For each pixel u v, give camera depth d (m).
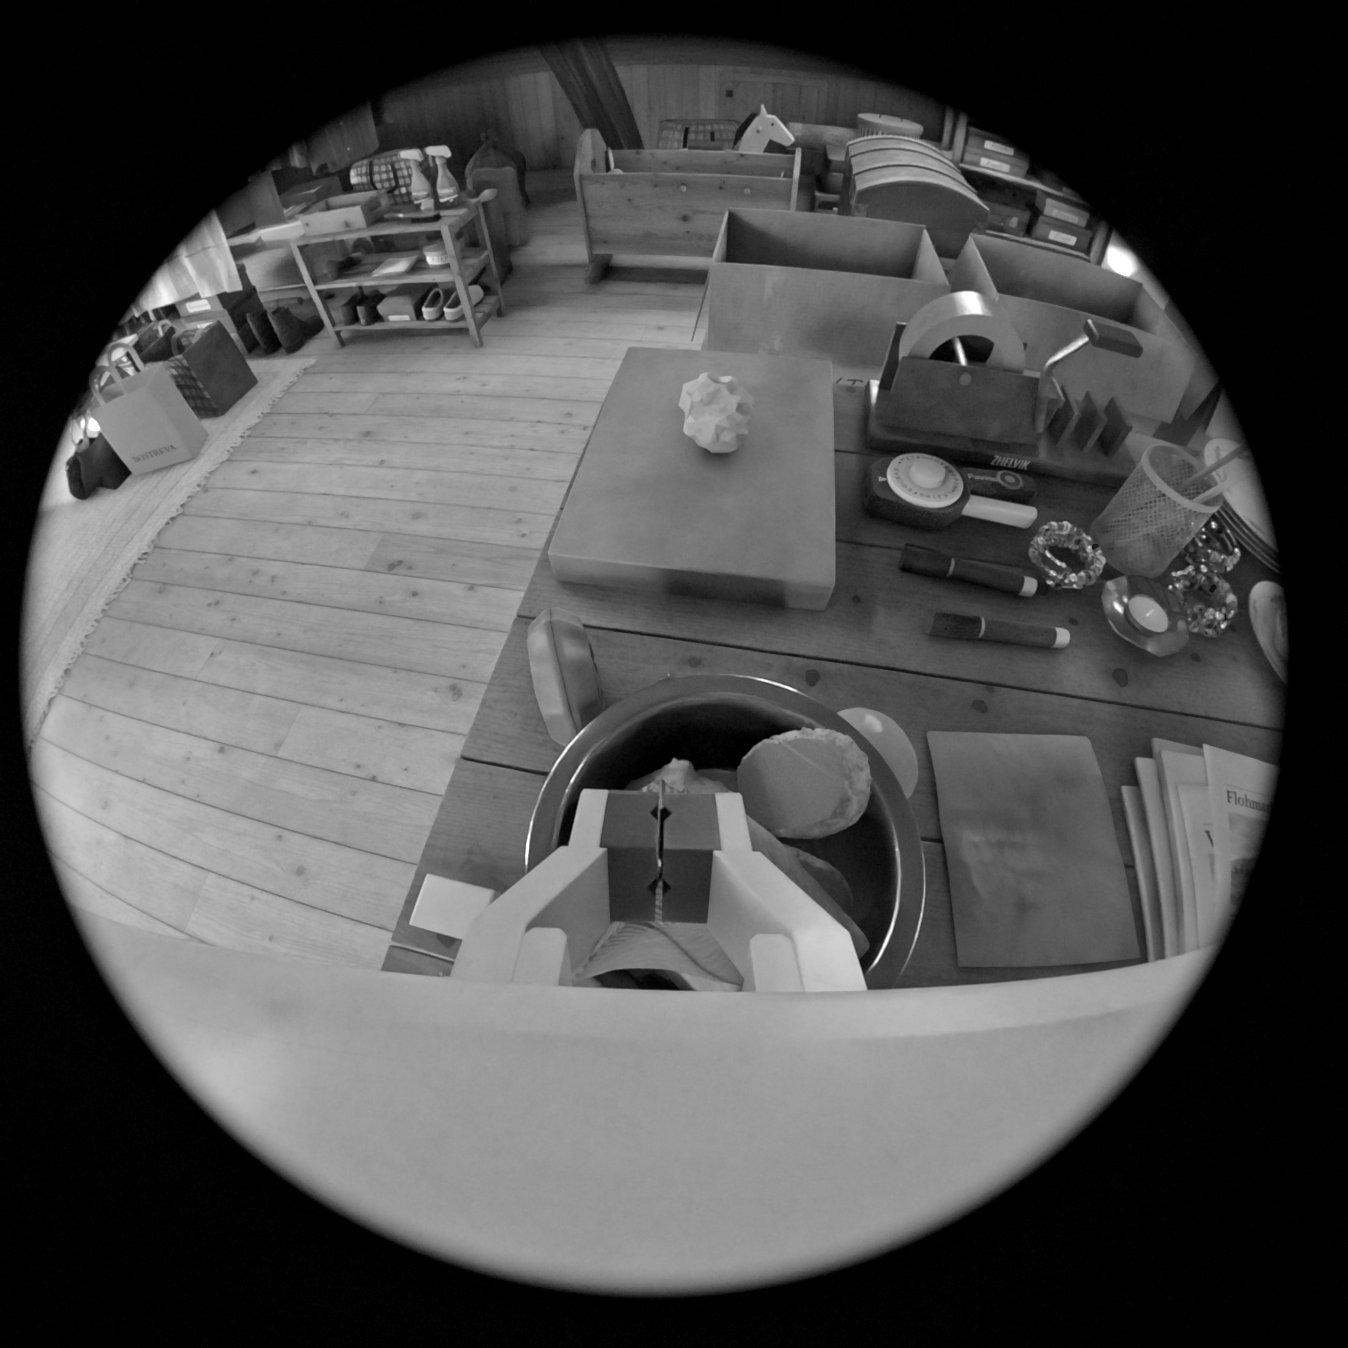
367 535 1.606
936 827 0.364
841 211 2.310
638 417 0.555
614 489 0.499
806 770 0.296
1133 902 0.327
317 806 1.171
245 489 1.768
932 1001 0.055
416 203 1.856
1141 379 0.822
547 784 0.306
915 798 0.375
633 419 0.553
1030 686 0.416
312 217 1.788
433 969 0.329
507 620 1.418
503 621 1.417
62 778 1.214
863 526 0.511
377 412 1.951
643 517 0.479
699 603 0.471
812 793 0.290
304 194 2.985
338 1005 0.053
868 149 2.032
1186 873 0.308
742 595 0.461
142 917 1.037
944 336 0.475
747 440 0.529
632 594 0.479
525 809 0.382
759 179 1.872
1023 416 0.508
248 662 1.383
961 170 2.805
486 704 0.427
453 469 1.746
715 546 0.458
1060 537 0.498
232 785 1.201
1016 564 0.482
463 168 3.612
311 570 1.545
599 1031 0.052
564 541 0.467
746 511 0.478
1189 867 0.309
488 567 1.516
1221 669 0.415
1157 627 0.415
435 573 1.513
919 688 0.420
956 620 0.427
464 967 0.066
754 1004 0.055
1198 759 0.348
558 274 2.503
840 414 0.603
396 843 1.124
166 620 1.476
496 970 0.066
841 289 0.855
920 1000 0.055
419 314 2.129
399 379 2.065
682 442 0.531
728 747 0.373
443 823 0.379
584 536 0.469
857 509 0.523
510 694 0.431
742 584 0.449
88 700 1.341
